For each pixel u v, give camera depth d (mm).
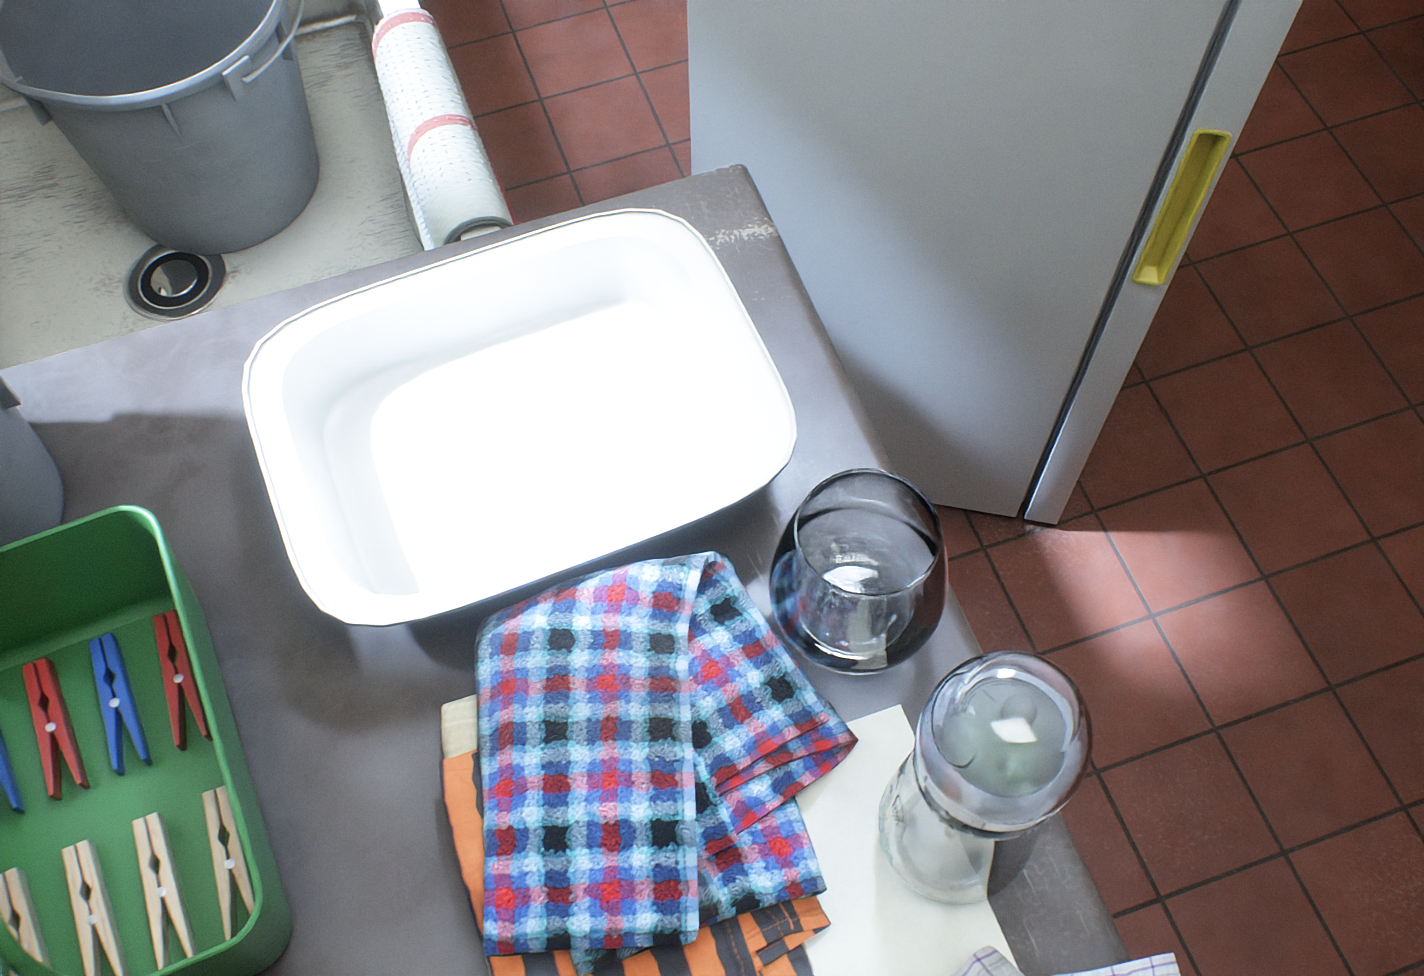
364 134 1336
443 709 688
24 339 1230
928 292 1385
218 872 647
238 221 1233
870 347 1488
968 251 1318
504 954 616
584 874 616
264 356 737
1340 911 1526
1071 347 1415
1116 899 1537
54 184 1314
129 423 781
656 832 621
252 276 1258
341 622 721
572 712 649
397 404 779
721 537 739
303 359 746
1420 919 1521
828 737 672
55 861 661
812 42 1132
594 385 783
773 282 818
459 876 658
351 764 685
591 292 801
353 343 762
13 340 1230
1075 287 1331
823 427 770
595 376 786
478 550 735
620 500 748
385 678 706
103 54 1245
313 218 1288
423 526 743
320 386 764
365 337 763
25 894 647
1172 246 1260
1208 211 1988
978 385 1508
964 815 524
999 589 1717
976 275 1347
